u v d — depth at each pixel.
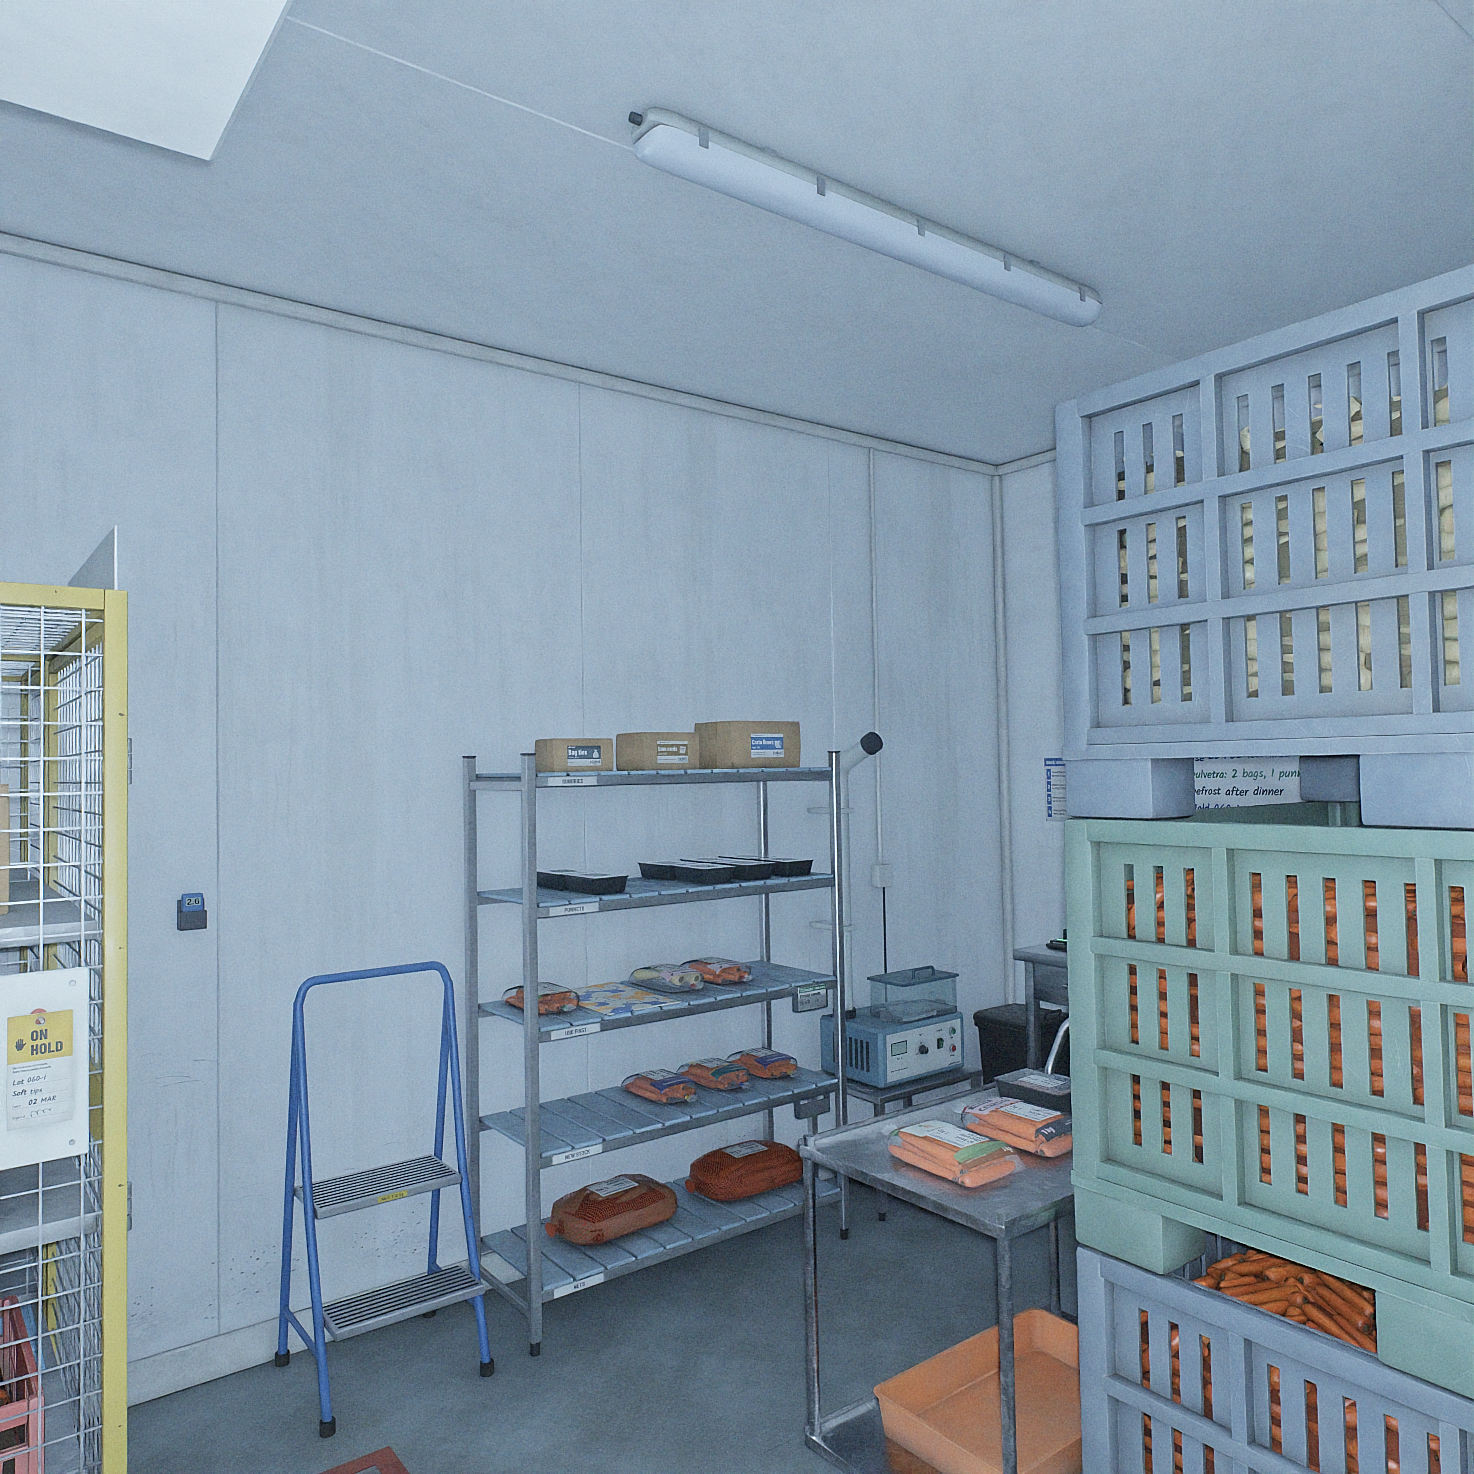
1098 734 1.929
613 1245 3.322
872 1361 2.980
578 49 2.089
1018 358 3.729
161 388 2.978
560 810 3.667
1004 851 5.010
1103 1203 1.912
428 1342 3.122
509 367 3.614
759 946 4.158
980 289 2.955
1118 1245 1.888
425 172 2.507
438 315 3.292
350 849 3.240
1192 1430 1.773
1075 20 2.032
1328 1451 1.628
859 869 4.489
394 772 3.329
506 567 3.580
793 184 2.461
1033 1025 4.199
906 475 4.746
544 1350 3.068
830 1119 4.342
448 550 3.461
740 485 4.186
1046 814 4.875
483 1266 3.419
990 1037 4.646
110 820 1.577
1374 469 1.590
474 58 2.109
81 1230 1.547
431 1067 3.364
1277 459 1.734
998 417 4.363
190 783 2.985
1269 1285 2.036
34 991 1.503
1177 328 3.494
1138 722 1.896
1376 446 1.562
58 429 2.828
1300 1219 1.666
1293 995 1.702
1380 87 2.253
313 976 2.955
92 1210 1.585
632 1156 3.785
